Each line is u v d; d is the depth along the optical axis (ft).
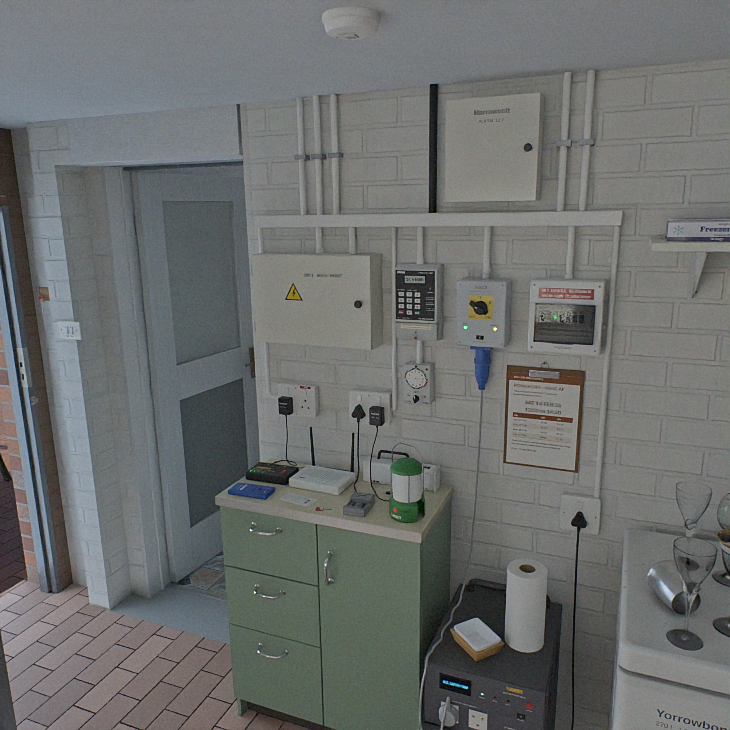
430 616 6.670
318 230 6.918
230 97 6.666
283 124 6.907
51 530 10.018
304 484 7.015
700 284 5.727
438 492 6.921
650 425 6.159
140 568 9.988
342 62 5.177
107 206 8.655
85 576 10.351
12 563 11.136
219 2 3.662
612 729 4.819
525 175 5.817
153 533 10.014
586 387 6.308
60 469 10.010
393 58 5.068
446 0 3.687
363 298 6.636
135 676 8.365
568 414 6.400
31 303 9.368
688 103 5.457
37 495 9.876
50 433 9.858
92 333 9.031
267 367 7.608
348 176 6.758
